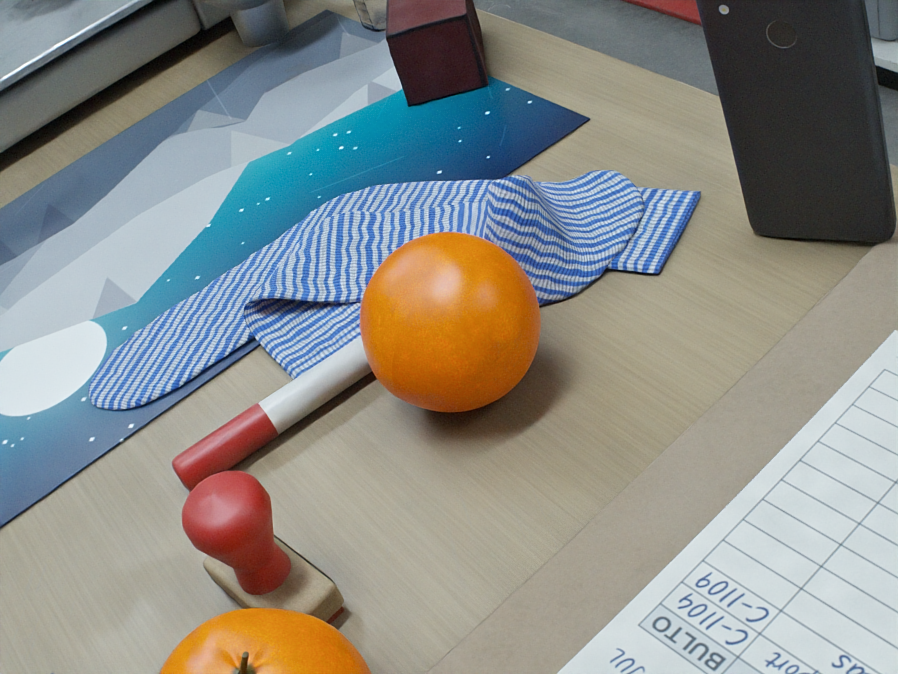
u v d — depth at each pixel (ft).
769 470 1.390
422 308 1.490
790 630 1.222
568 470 1.499
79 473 1.758
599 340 1.662
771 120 1.569
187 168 2.366
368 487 1.573
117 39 2.692
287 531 1.553
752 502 1.362
